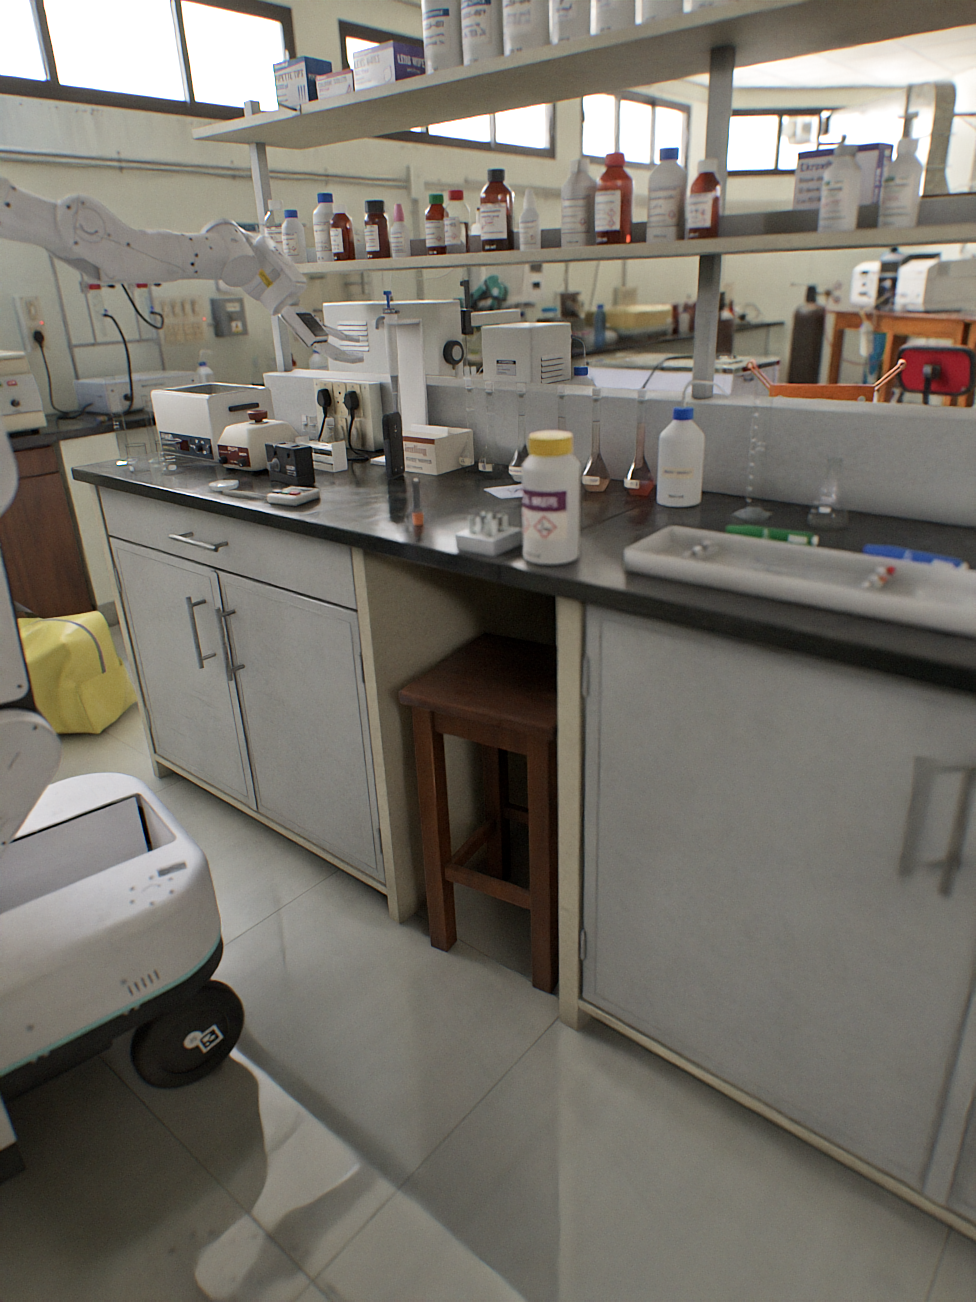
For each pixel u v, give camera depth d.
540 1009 1.566
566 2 1.372
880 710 0.968
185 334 3.848
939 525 1.322
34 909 1.299
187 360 3.953
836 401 1.470
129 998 1.295
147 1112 1.399
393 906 1.777
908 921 1.032
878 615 0.983
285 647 1.726
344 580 1.528
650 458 1.623
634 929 1.342
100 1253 1.197
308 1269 1.168
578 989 1.478
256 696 1.866
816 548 1.141
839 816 1.045
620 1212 1.223
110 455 3.271
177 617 1.982
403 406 1.952
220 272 1.573
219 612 1.773
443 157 4.851
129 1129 1.372
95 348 3.625
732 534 1.289
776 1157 1.291
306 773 1.836
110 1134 1.365
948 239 1.121
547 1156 1.305
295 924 1.797
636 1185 1.259
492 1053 1.481
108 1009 1.278
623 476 1.674
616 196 1.429
